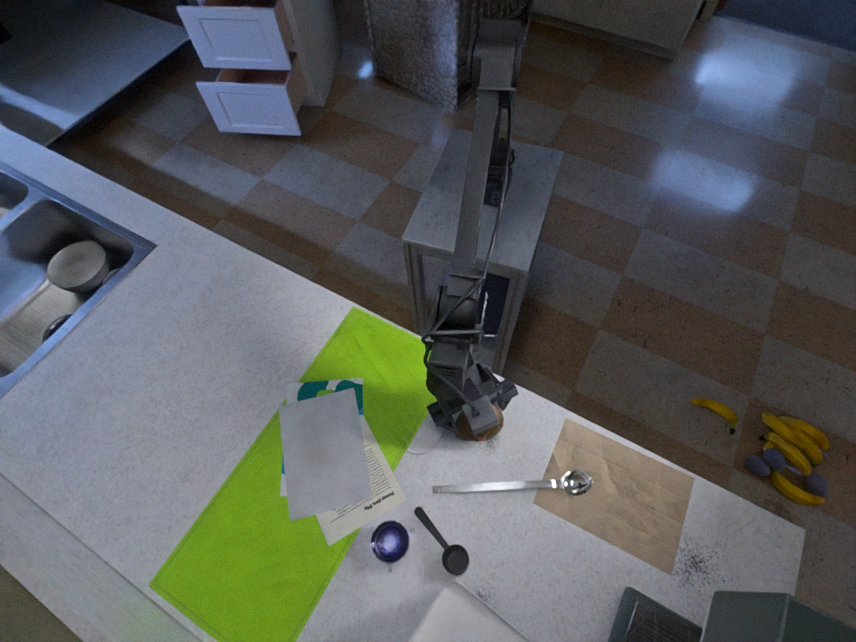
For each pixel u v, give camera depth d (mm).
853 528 1586
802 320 1980
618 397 1839
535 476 839
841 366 1874
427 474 846
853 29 3000
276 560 784
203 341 992
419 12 2306
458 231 730
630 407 1818
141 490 846
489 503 819
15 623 531
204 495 839
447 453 864
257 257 1097
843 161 2425
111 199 1203
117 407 925
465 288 708
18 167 1273
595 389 1858
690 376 1872
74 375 962
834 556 1547
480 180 733
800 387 1836
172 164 2556
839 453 1709
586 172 2435
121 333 1007
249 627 738
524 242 1210
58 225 1274
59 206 1219
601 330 1985
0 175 1306
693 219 2263
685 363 1900
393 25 2470
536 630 726
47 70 2644
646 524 794
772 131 2549
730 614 446
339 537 798
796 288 2057
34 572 620
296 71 2427
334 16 2800
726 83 2759
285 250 2242
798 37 2967
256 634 733
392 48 2594
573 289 2088
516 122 2639
